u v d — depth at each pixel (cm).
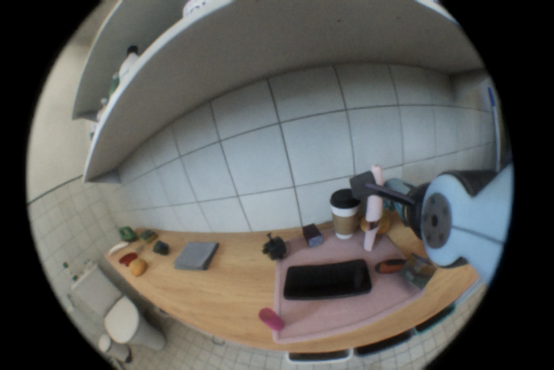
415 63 13.9
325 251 26.1
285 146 30.8
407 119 22.0
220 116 30.6
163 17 15.2
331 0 5.3
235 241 37.3
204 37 8.8
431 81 15.3
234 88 26.6
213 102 29.6
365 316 10.7
